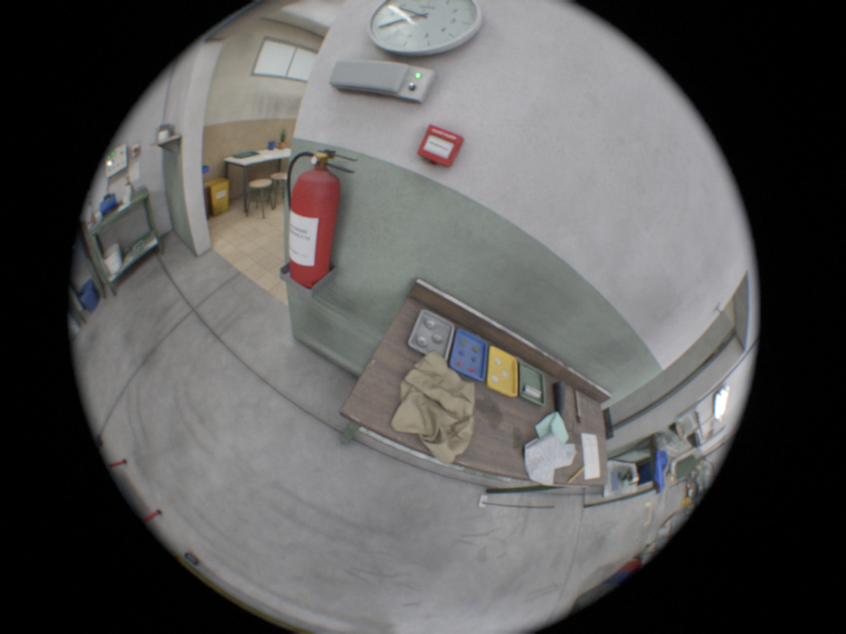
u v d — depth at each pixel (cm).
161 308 90.1
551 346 70.9
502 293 65.6
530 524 87.8
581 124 26.6
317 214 53.2
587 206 39.4
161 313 88.3
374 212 62.8
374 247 71.1
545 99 26.6
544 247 51.6
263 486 66.9
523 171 41.6
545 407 63.3
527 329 70.4
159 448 38.1
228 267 149.5
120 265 56.0
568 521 87.5
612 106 18.0
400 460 109.6
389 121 42.9
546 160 37.3
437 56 26.5
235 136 151.8
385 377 52.3
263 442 84.7
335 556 52.0
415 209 58.3
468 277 66.5
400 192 56.2
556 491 112.1
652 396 95.0
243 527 41.6
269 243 191.2
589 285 51.7
